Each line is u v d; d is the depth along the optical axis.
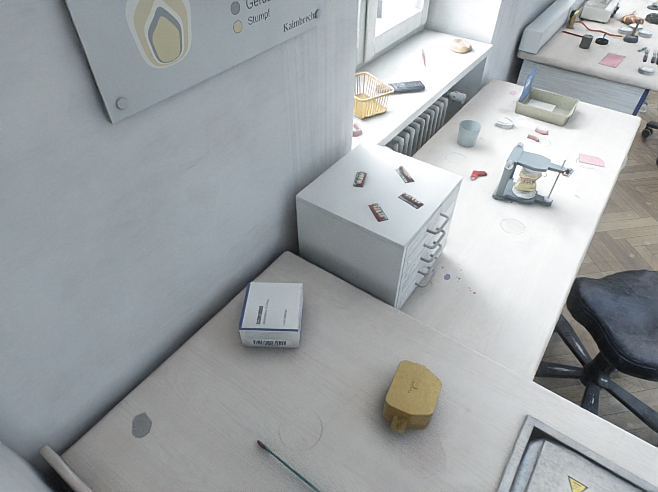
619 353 1.390
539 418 0.836
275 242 1.135
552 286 1.196
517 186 1.417
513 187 1.461
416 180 1.087
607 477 0.740
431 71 1.730
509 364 1.028
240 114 0.836
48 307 0.668
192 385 0.879
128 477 0.759
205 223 0.883
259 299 0.944
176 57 0.657
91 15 0.536
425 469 0.771
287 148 1.007
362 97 1.565
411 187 1.067
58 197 0.610
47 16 0.509
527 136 1.736
